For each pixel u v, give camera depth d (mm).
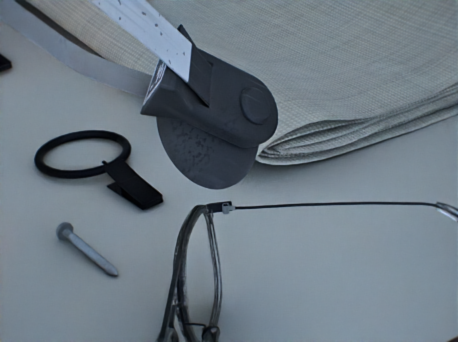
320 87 578
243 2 694
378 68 602
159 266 481
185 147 367
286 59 621
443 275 465
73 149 570
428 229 494
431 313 444
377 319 443
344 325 441
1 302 464
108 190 535
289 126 527
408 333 434
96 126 589
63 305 460
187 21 659
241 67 577
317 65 612
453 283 460
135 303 459
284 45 639
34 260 488
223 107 359
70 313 456
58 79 639
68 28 660
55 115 602
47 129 589
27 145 575
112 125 589
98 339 441
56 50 342
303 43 640
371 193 521
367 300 454
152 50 329
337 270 472
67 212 520
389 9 647
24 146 575
